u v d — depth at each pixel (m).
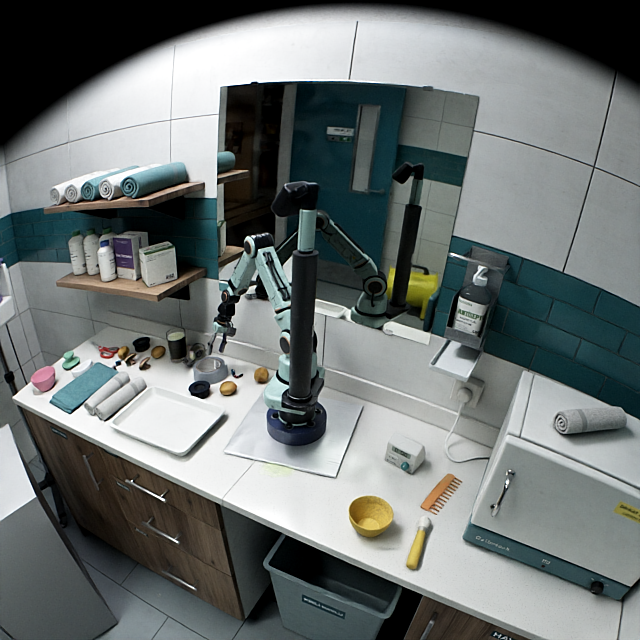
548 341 1.074
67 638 1.602
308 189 0.706
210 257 1.289
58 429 1.388
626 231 0.769
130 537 1.741
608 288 0.895
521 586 1.087
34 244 1.495
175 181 1.037
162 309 1.533
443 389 1.328
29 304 1.831
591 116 0.595
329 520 1.155
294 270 0.847
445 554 1.126
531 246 0.912
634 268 0.824
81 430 1.277
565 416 0.876
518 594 1.072
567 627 1.025
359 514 1.151
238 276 1.161
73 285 1.280
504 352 1.156
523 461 0.899
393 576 1.078
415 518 1.186
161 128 0.946
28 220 1.391
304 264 0.830
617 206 0.735
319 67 0.710
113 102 0.875
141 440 1.255
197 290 1.409
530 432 0.902
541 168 0.752
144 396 1.363
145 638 1.801
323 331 1.351
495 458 0.965
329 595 1.476
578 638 1.008
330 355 1.407
